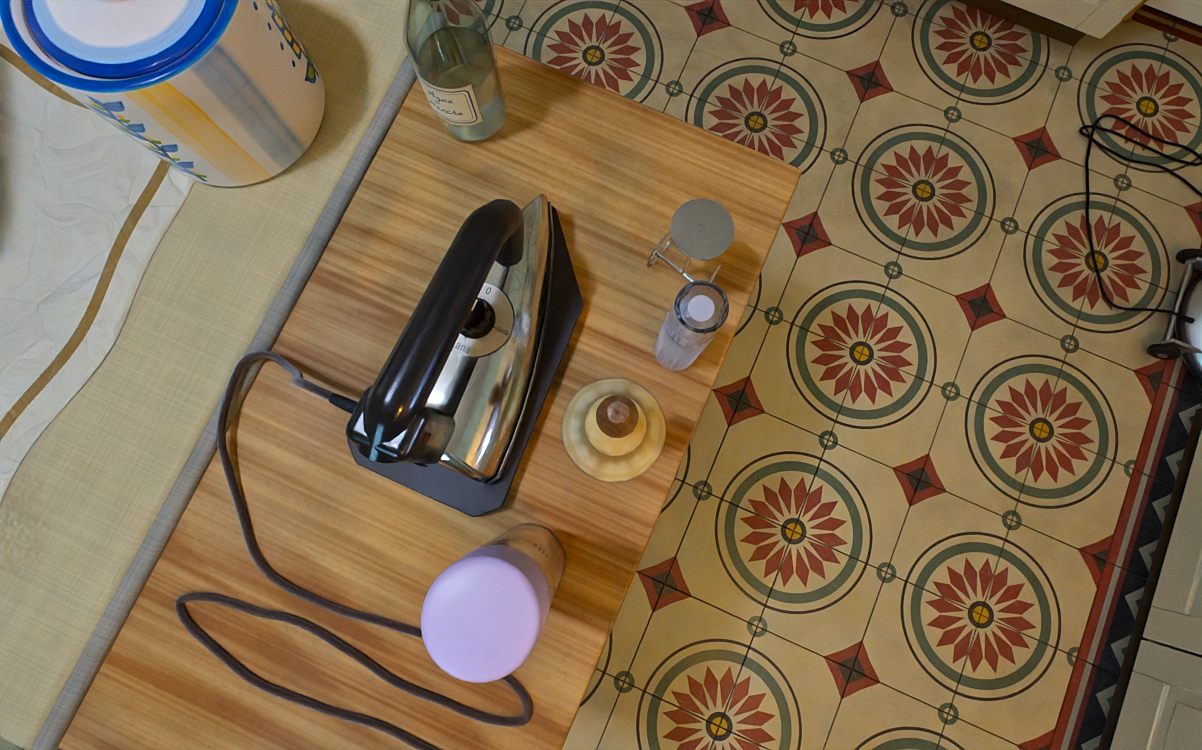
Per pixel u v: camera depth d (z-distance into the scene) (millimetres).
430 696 475
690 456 1325
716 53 1474
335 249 536
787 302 1380
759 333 1368
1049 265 1399
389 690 481
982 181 1429
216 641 485
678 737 1238
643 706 1247
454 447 440
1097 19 1326
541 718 479
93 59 401
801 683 1256
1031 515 1312
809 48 1478
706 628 1271
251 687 480
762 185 549
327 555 496
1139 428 1343
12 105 542
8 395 503
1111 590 1290
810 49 1477
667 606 1277
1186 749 1016
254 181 527
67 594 480
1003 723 1248
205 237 526
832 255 1398
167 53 403
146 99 408
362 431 364
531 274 467
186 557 495
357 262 534
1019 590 1288
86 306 515
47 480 493
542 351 506
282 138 504
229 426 511
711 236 439
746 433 1334
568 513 503
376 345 523
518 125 555
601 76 1462
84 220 527
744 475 1320
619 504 504
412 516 501
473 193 545
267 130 486
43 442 498
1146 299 1389
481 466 449
